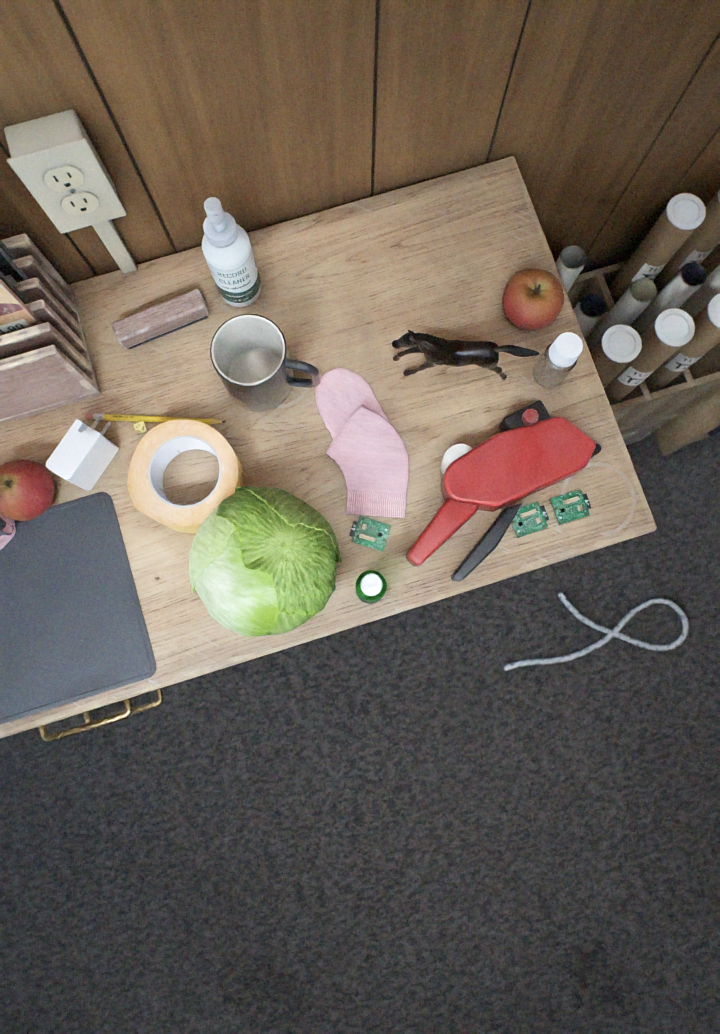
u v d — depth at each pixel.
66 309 0.846
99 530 0.829
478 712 1.623
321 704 1.626
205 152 0.739
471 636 1.650
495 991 1.530
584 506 0.832
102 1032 1.518
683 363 1.172
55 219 0.712
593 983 1.533
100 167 0.664
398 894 1.561
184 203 0.806
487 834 1.581
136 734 1.615
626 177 1.057
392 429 0.842
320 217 0.894
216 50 0.624
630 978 1.534
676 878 1.567
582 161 0.978
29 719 0.797
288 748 1.611
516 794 1.595
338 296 0.877
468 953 1.542
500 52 0.732
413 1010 1.524
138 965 1.539
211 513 0.746
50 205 0.691
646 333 1.076
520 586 1.669
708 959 1.541
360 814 1.588
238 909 1.557
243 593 0.702
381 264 0.884
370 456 0.838
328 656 1.643
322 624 0.814
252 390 0.773
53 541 0.827
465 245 0.888
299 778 1.600
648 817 1.587
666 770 1.603
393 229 0.891
